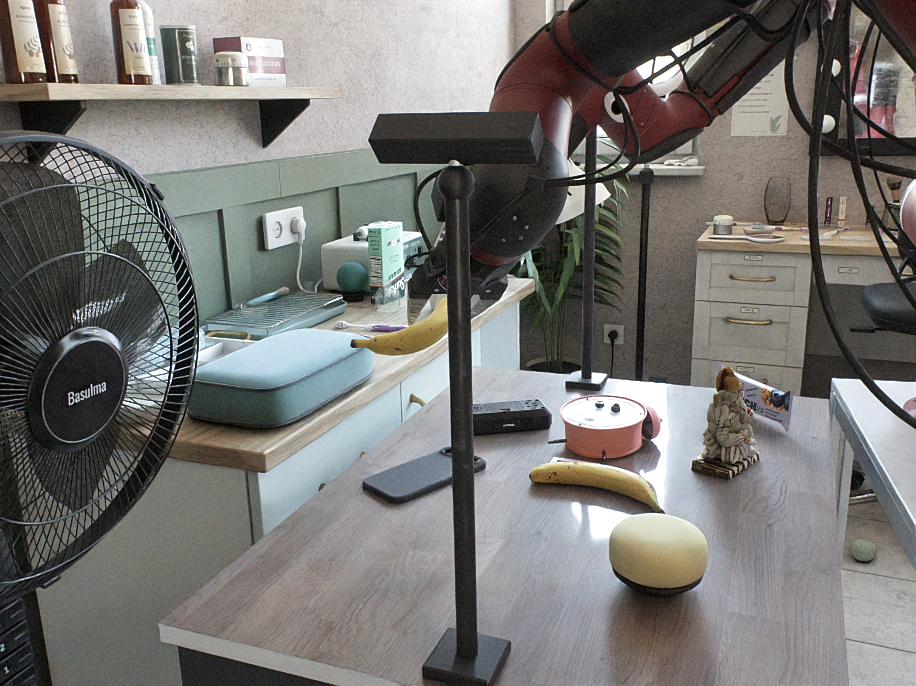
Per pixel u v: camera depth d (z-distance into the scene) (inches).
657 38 29.44
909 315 87.32
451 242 24.67
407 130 24.11
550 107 32.31
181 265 38.32
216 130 68.54
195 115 66.12
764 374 112.02
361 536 37.63
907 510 40.03
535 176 30.16
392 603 32.54
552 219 31.85
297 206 79.39
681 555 31.25
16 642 37.14
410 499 40.92
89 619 52.83
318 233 83.94
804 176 121.39
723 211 126.78
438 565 35.12
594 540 36.82
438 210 38.28
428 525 38.46
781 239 106.96
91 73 56.52
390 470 43.47
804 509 39.18
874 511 102.84
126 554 50.02
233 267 71.41
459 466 26.57
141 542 49.27
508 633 30.55
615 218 123.64
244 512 45.63
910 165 116.10
